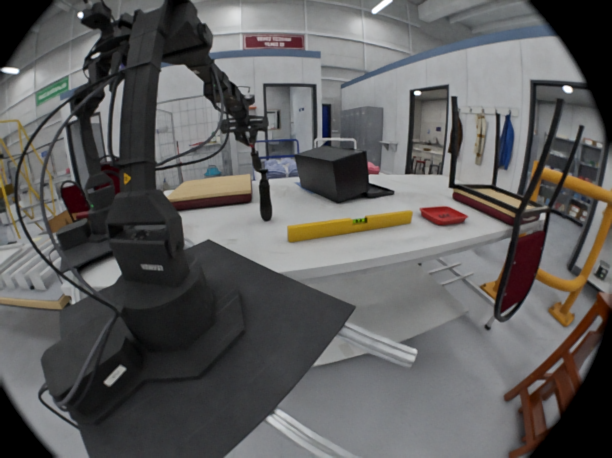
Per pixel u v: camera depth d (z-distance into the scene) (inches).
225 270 15.59
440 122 265.77
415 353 8.73
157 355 8.29
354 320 39.08
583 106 64.59
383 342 9.73
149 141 7.81
